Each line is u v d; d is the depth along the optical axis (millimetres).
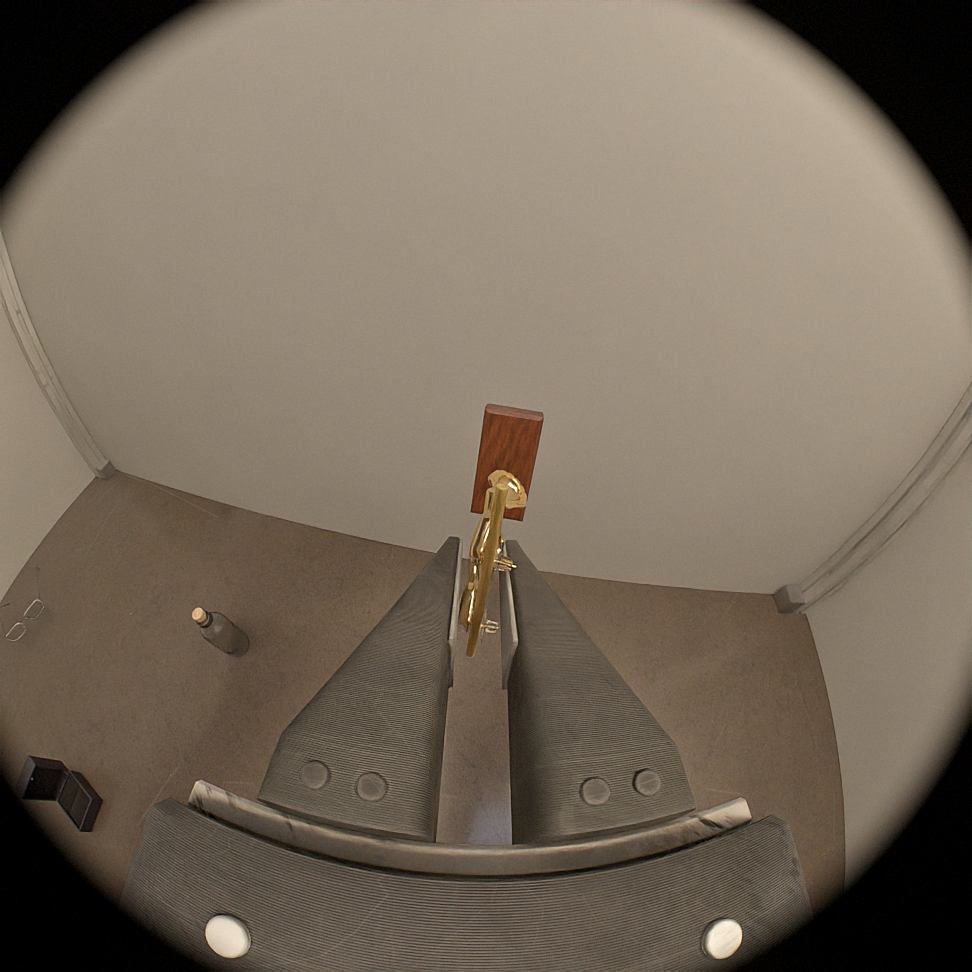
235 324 277
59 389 389
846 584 328
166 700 280
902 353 147
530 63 108
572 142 145
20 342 270
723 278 181
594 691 52
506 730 321
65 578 353
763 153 107
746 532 352
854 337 164
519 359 267
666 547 397
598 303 222
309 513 486
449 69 117
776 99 74
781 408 235
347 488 425
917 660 160
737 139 109
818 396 213
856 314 151
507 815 251
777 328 190
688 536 376
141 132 118
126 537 446
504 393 293
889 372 165
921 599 182
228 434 396
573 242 194
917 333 127
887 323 140
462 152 161
